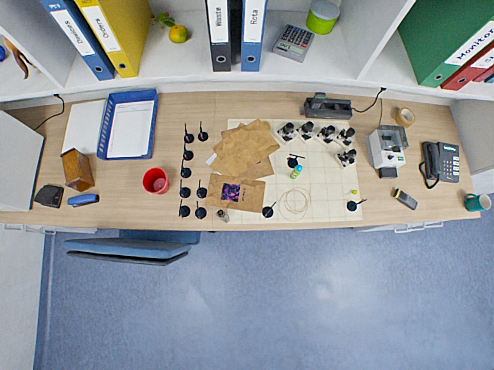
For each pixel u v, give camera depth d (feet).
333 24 2.282
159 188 3.467
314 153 3.674
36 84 2.202
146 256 2.541
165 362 4.909
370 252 5.667
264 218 3.403
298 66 2.257
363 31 1.959
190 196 3.472
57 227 4.150
